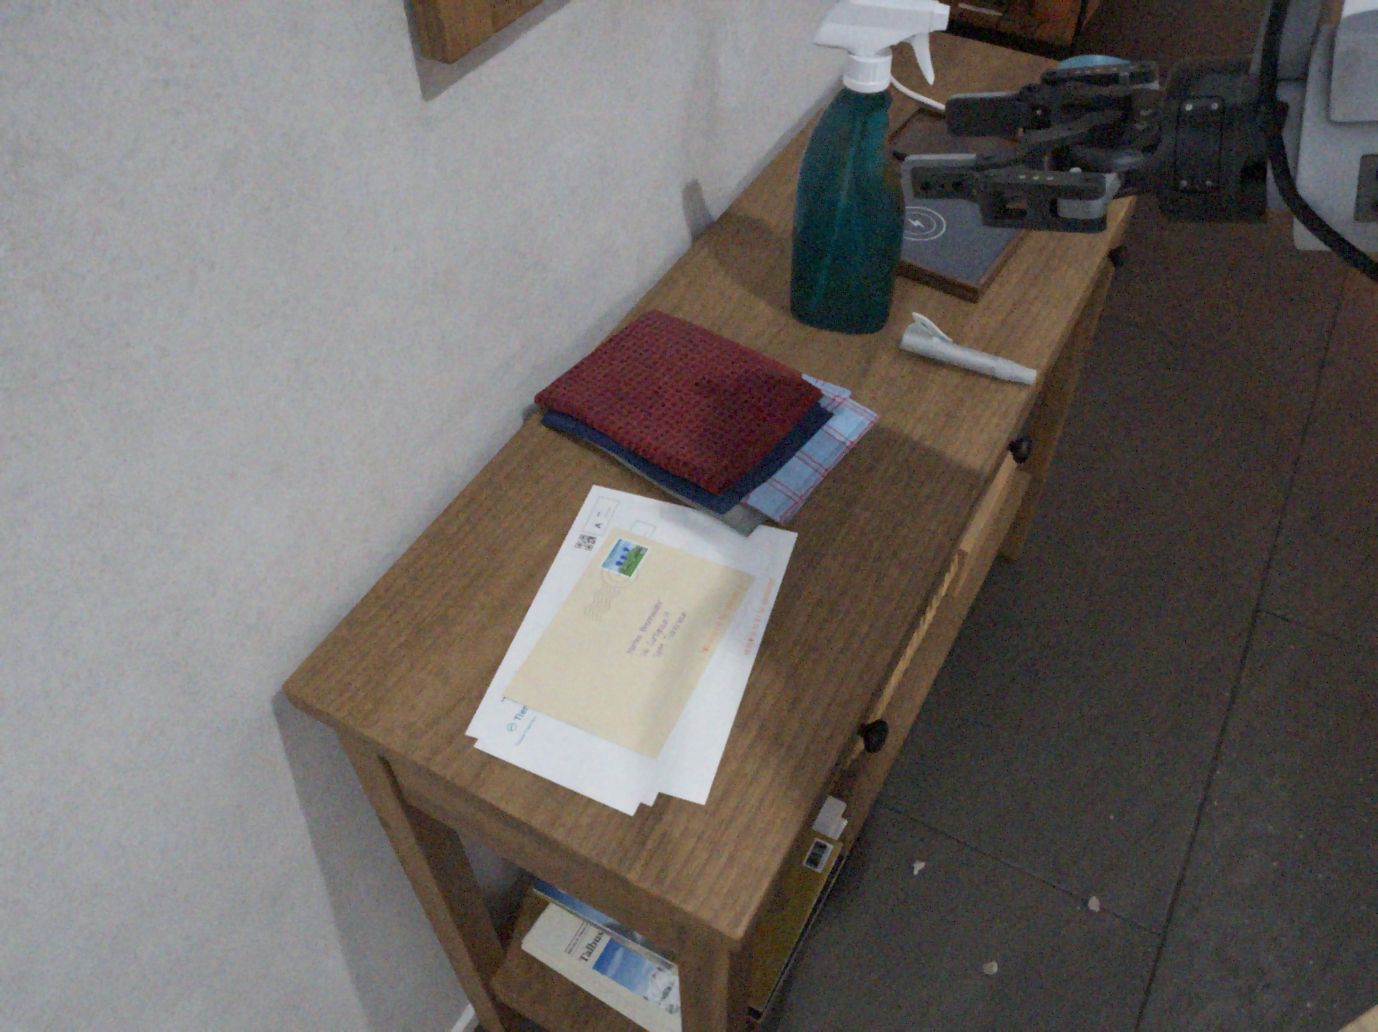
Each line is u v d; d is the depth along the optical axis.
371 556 0.818
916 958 1.415
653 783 0.700
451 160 0.731
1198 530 1.877
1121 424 2.046
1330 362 2.156
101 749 0.643
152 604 0.639
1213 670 1.694
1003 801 1.557
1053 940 1.426
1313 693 1.664
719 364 0.927
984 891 1.471
